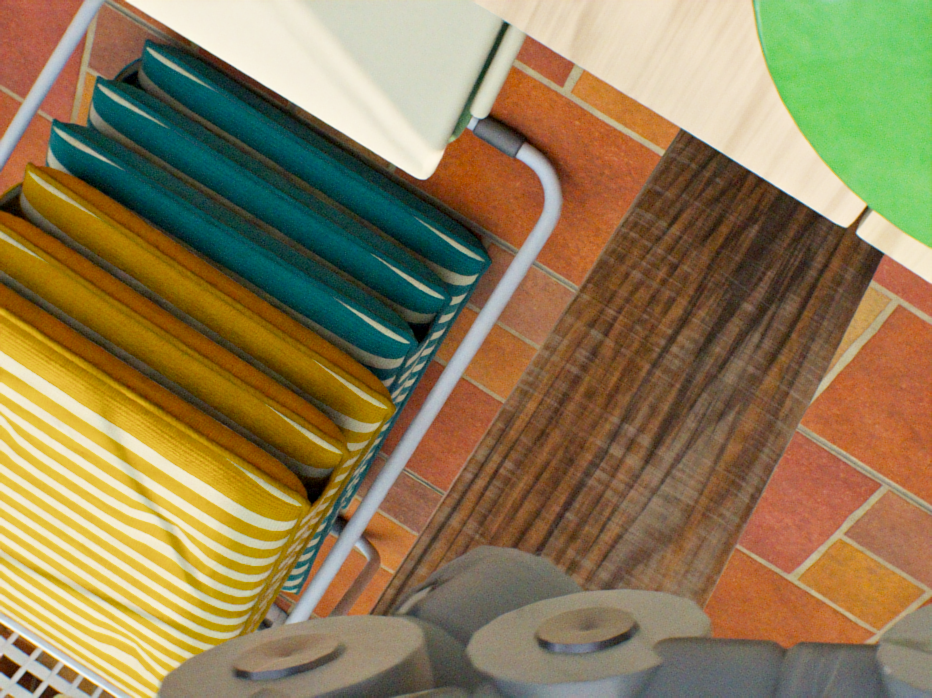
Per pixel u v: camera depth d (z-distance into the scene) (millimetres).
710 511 833
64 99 2008
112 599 1827
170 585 1744
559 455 826
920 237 414
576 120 1676
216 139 1790
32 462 1700
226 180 1772
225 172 1772
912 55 379
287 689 120
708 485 840
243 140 1821
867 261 934
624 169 1691
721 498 838
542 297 1871
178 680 127
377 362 1730
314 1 944
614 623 120
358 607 2501
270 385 1649
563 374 848
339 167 1814
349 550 1748
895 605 1957
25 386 1613
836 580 1974
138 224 1696
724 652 113
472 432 2091
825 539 1933
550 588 143
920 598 1930
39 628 1974
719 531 829
